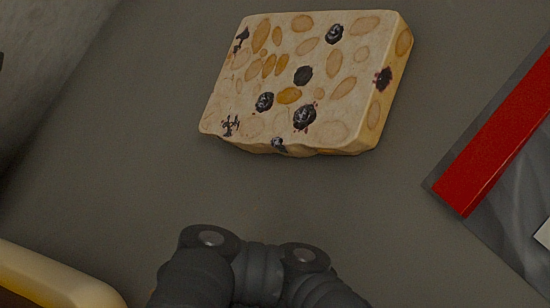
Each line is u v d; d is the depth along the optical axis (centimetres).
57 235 49.1
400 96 37.8
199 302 18.0
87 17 55.2
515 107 32.7
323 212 37.7
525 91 32.8
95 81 53.3
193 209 42.9
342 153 37.5
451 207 33.7
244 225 40.3
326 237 37.1
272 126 39.6
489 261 31.8
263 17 43.2
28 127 55.7
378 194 36.3
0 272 43.6
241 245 20.4
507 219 31.5
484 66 35.6
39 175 52.8
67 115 53.7
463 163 33.2
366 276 34.9
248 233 40.0
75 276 39.8
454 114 35.6
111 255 45.4
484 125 33.3
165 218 44.0
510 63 34.9
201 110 45.8
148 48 51.2
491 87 35.0
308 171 39.3
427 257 33.6
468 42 36.7
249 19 43.9
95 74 53.6
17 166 54.9
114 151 49.0
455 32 37.3
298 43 40.9
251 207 40.5
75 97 54.0
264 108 40.4
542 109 32.0
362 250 35.6
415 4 39.5
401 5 40.0
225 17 47.8
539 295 30.1
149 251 43.7
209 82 46.3
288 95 39.8
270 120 39.9
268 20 42.9
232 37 46.7
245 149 41.1
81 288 38.2
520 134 32.1
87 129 51.6
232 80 42.7
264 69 41.6
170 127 46.8
